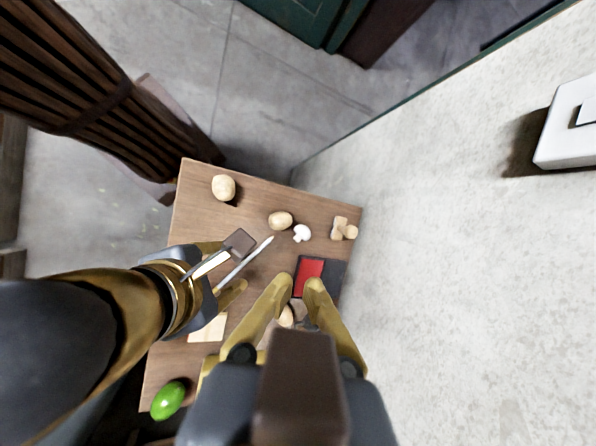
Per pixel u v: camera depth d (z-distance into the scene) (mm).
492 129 244
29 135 836
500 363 198
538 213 193
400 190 366
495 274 215
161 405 312
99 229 977
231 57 1064
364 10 1013
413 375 278
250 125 1158
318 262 420
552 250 180
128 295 108
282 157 1262
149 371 342
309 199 402
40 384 62
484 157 246
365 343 376
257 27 1086
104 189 958
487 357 208
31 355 62
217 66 1047
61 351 68
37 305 69
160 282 133
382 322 347
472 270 235
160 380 351
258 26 1087
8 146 776
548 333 173
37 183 869
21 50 296
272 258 393
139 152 673
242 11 1047
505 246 211
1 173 771
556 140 170
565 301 168
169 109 898
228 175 336
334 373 66
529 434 172
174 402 321
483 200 238
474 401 211
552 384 166
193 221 328
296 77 1210
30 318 66
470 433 209
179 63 984
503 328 201
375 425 68
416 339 284
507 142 227
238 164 1169
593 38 181
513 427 182
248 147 1174
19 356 60
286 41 1154
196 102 1039
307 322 424
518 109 223
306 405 55
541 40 216
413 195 337
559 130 170
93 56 360
